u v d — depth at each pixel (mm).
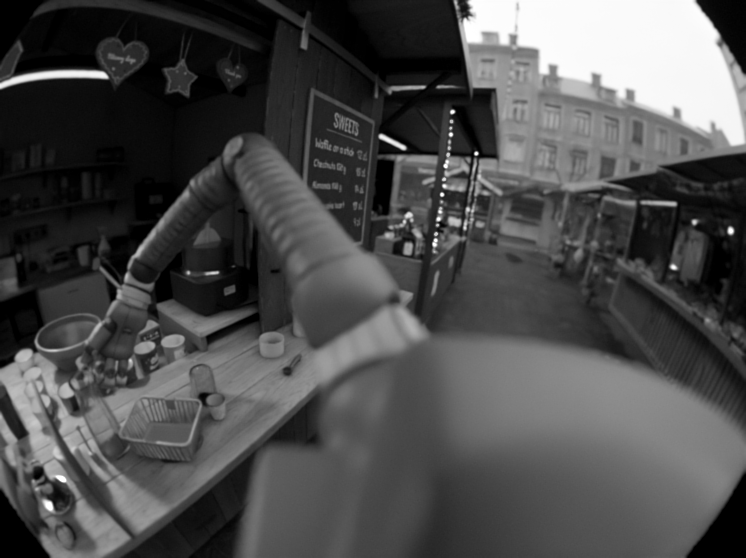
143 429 515
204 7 508
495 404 108
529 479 80
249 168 423
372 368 213
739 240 1164
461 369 133
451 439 90
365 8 991
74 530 187
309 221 356
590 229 7682
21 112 847
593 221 8385
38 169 1124
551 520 73
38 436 327
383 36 1161
